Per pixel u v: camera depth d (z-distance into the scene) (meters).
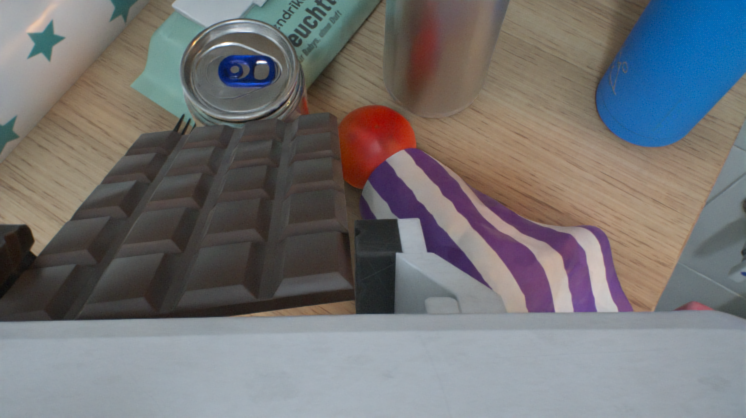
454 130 0.468
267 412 0.081
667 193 0.450
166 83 0.456
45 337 0.093
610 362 0.089
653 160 0.459
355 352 0.090
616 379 0.086
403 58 0.414
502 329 0.095
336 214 0.147
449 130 0.468
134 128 0.468
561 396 0.083
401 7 0.375
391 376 0.086
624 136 0.457
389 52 0.428
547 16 0.505
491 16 0.371
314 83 0.483
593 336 0.093
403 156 0.410
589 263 0.396
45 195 0.449
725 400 0.083
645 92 0.412
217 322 0.097
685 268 0.845
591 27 0.501
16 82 0.430
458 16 0.361
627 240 0.437
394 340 0.092
